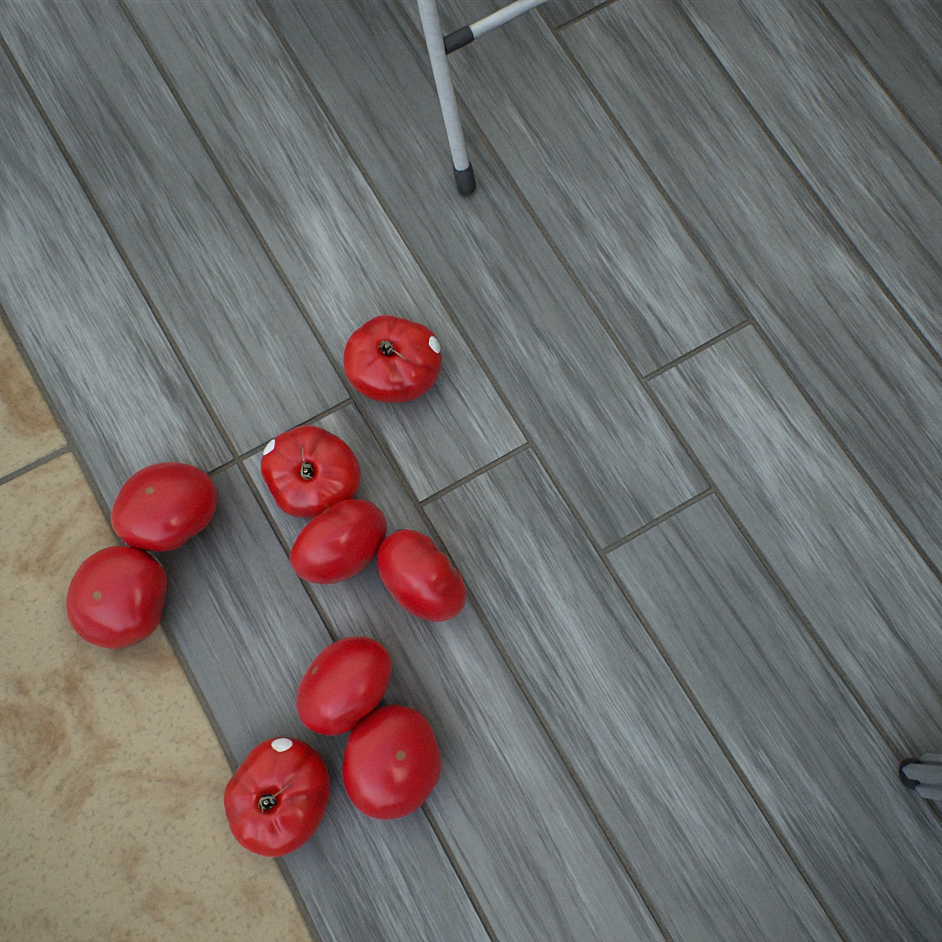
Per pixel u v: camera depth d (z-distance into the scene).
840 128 1.169
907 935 0.950
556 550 1.042
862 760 0.989
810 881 0.962
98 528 1.047
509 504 1.055
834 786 0.983
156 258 1.127
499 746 0.990
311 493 0.990
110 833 0.971
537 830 0.971
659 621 1.023
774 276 1.122
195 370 1.093
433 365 1.041
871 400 1.084
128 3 1.211
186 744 0.991
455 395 1.086
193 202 1.145
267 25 1.205
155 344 1.101
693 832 0.971
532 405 1.084
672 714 0.999
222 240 1.133
